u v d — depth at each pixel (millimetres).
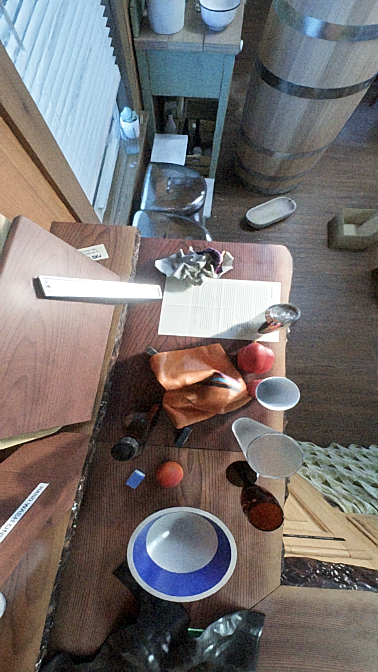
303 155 1323
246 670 367
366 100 1817
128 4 759
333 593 400
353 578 422
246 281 513
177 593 344
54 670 375
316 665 381
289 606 396
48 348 329
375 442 1323
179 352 454
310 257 1551
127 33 780
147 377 472
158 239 534
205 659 338
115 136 953
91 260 397
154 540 385
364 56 915
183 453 444
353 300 1491
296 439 1326
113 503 427
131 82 865
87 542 415
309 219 1607
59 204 544
